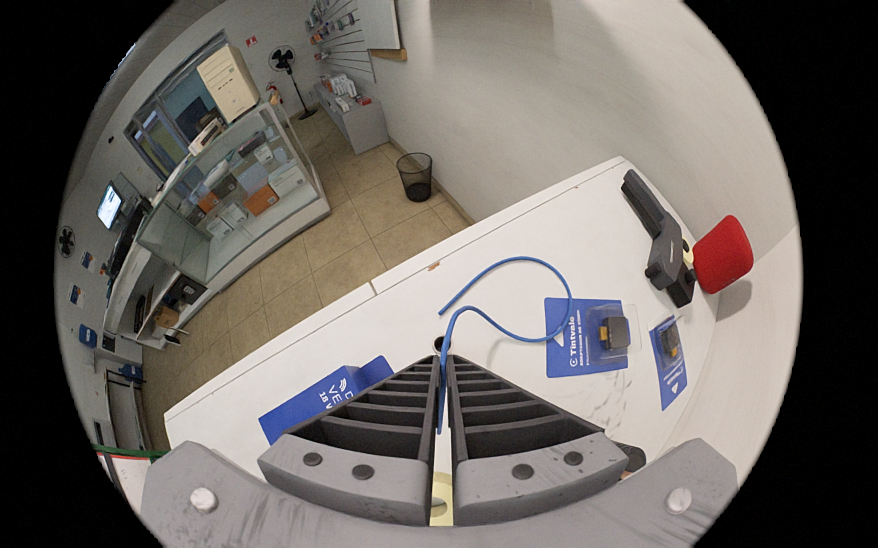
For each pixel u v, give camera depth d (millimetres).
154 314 1074
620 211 239
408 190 1345
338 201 1519
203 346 1108
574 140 421
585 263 211
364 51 1026
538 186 656
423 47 616
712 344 123
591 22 127
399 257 1271
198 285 1126
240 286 1299
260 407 170
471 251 227
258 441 152
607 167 286
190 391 936
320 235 1399
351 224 1409
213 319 1202
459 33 431
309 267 1300
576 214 239
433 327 198
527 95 449
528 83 413
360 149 1736
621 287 194
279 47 1396
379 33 671
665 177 235
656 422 119
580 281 203
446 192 1373
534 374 172
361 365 188
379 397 71
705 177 134
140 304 768
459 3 308
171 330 1092
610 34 119
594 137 359
